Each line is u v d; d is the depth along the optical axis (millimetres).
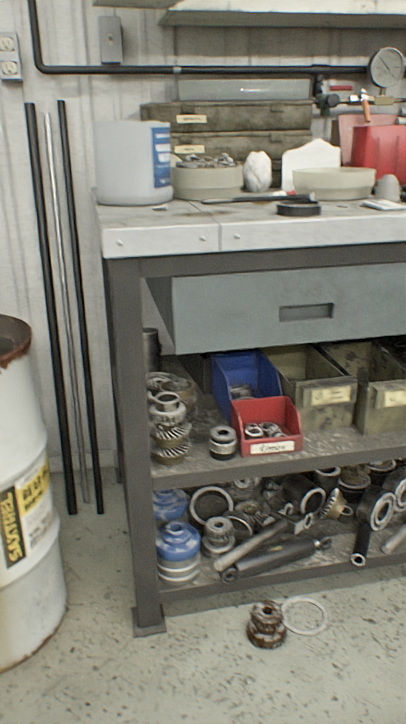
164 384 1355
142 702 1145
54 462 1890
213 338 1084
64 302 1606
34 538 1188
